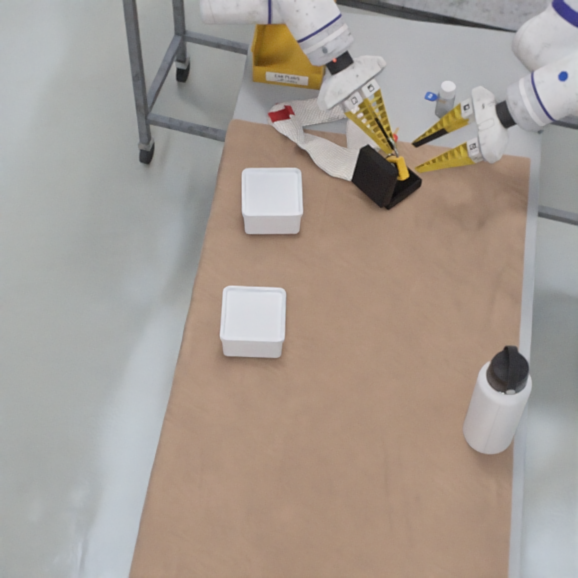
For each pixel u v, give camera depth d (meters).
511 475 2.248
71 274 3.476
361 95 2.479
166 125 3.519
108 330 3.382
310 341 2.389
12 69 3.876
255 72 2.712
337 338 2.393
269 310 2.347
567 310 3.441
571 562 3.056
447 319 2.421
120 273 3.481
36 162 3.684
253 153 2.632
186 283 3.467
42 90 3.833
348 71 2.442
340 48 2.406
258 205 2.477
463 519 2.202
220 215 2.539
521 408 2.142
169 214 3.592
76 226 3.563
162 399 3.273
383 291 2.453
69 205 3.602
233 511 2.202
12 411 3.247
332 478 2.239
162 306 3.425
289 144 2.646
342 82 2.434
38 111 3.788
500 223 2.546
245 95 2.718
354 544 2.173
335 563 2.155
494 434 2.200
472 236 2.527
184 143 3.732
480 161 2.631
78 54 3.914
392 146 2.505
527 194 2.586
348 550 2.167
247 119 2.682
